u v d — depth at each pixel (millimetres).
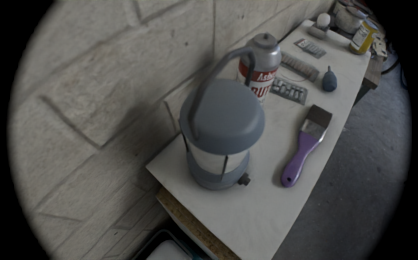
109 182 304
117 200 362
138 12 172
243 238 287
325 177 1232
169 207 431
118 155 283
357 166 1269
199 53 294
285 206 312
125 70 203
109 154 264
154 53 222
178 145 372
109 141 249
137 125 278
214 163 226
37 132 156
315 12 750
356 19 637
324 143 376
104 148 249
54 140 178
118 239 492
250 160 356
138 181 388
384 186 1180
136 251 742
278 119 406
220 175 268
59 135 180
